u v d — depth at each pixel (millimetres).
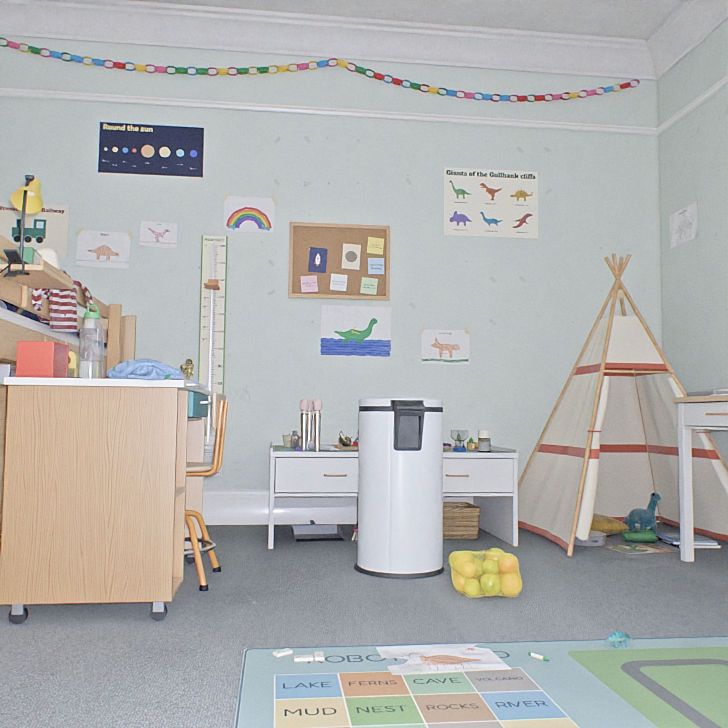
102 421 2149
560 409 4002
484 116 4447
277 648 1894
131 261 4136
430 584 2665
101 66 4192
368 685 1641
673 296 4362
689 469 3184
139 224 4156
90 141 4155
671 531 4012
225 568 2906
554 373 4387
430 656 1845
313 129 4315
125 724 1429
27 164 4105
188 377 2775
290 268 4224
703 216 4069
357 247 4284
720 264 3904
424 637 2019
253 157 4261
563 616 2251
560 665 1789
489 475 3490
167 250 4164
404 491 2781
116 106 4187
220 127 4250
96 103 4174
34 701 1539
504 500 3640
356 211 4311
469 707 1522
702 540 3526
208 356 4138
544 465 3970
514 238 4416
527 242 4424
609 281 4469
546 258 4431
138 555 2135
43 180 4109
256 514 4099
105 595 2116
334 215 4294
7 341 2227
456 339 4327
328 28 4254
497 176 4429
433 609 2317
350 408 4226
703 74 4096
